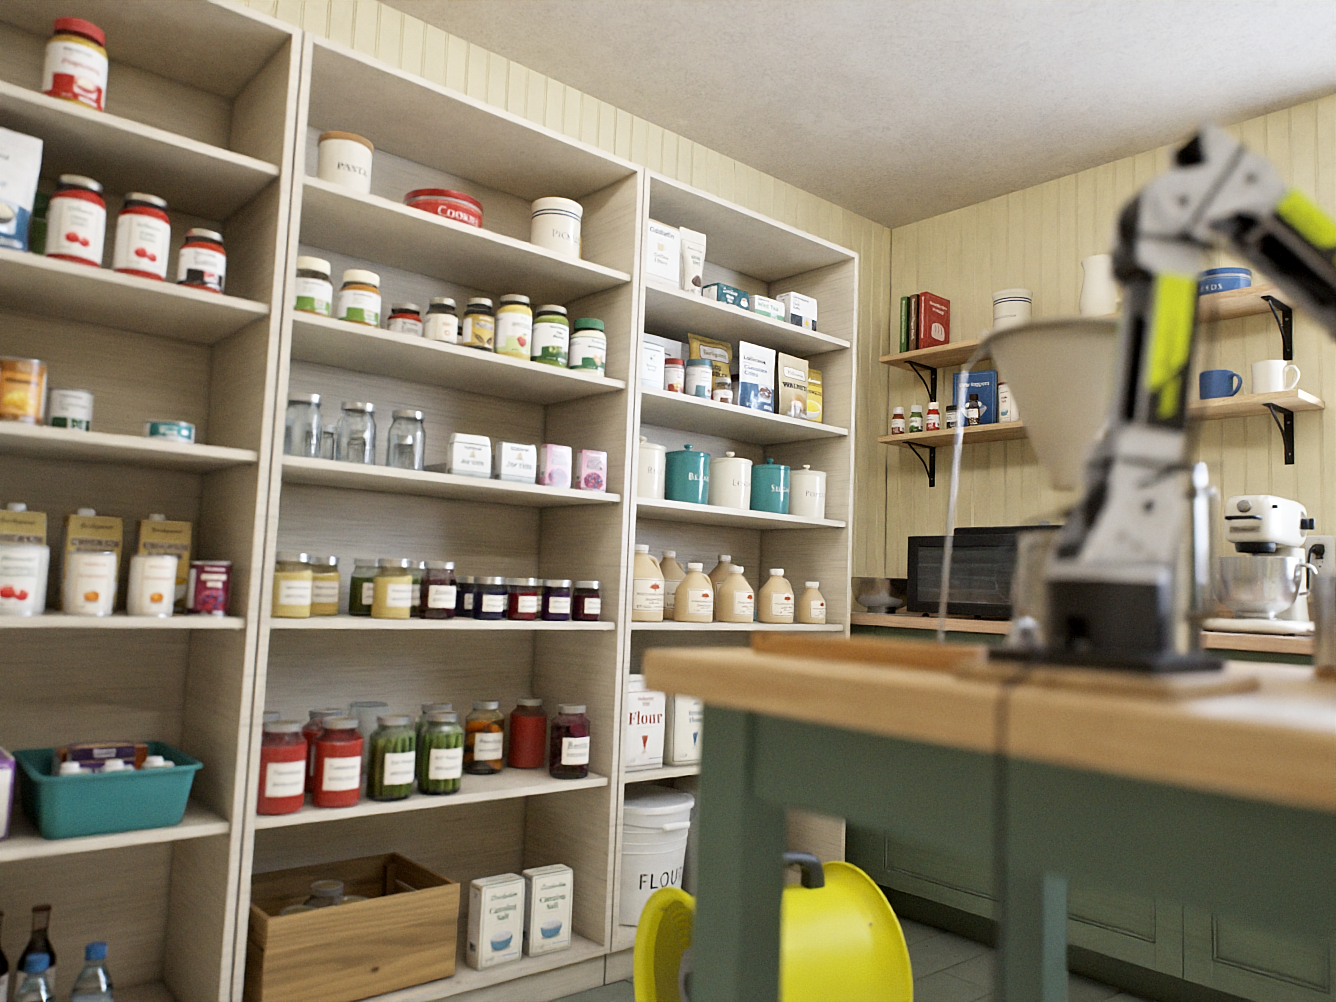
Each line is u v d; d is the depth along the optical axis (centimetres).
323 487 233.0
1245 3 236.4
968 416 333.2
